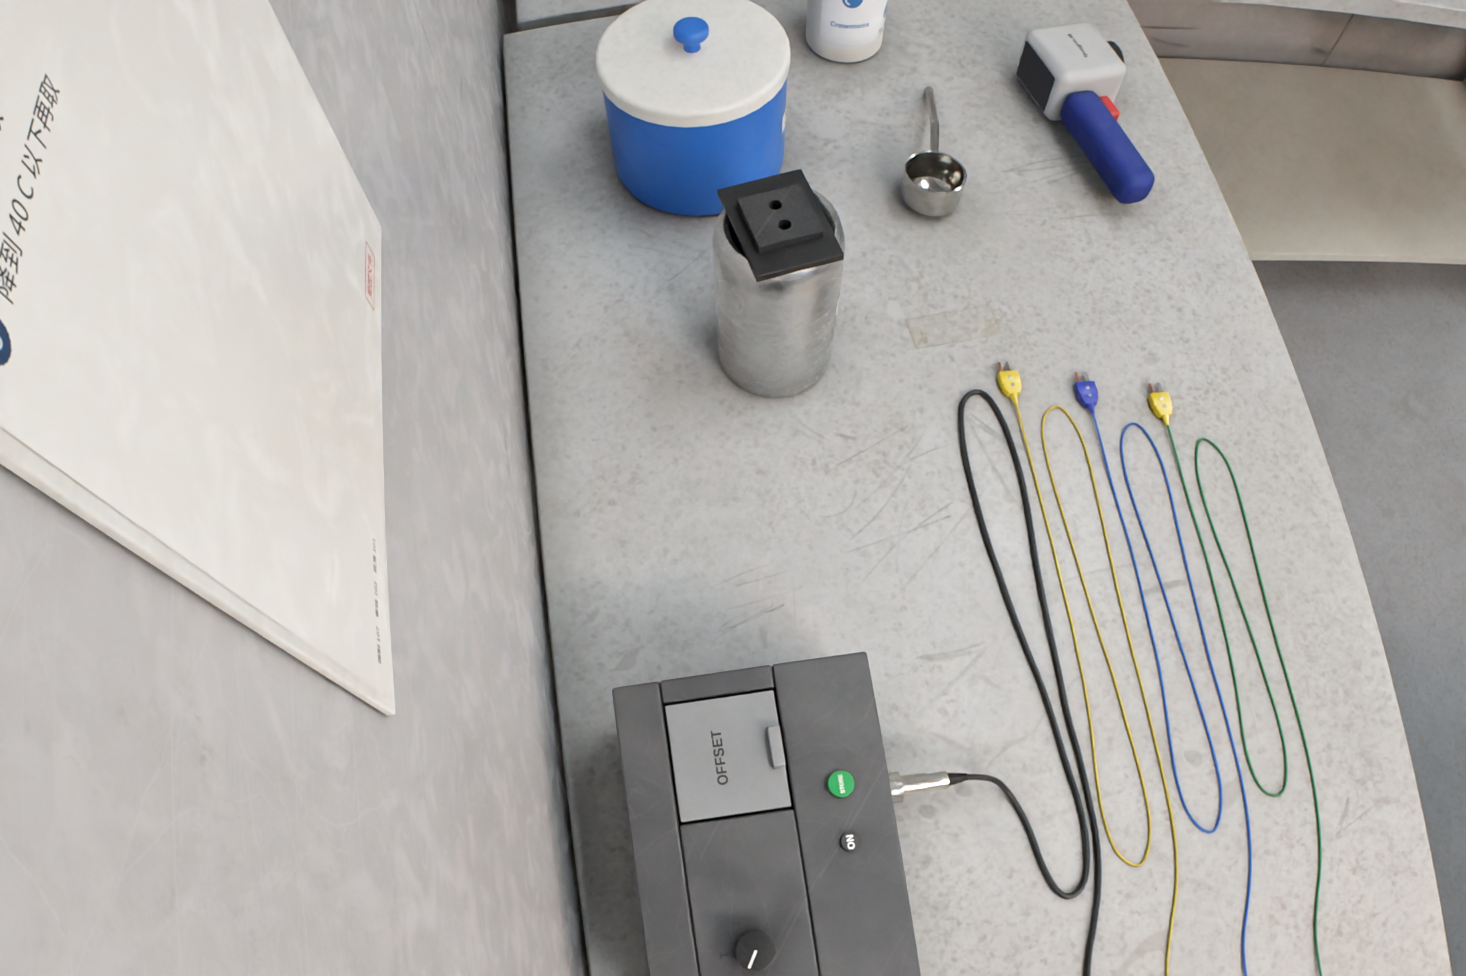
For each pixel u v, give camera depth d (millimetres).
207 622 211
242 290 233
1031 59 742
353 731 299
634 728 592
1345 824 649
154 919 173
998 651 684
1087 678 677
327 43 321
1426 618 1484
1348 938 634
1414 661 1471
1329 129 1494
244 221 235
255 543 232
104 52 161
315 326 287
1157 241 745
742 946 552
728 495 714
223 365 220
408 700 361
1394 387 1568
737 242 637
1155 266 740
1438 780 1432
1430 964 626
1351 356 1583
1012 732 673
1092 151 730
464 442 512
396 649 354
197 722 201
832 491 711
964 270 744
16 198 136
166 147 190
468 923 398
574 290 754
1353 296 1607
